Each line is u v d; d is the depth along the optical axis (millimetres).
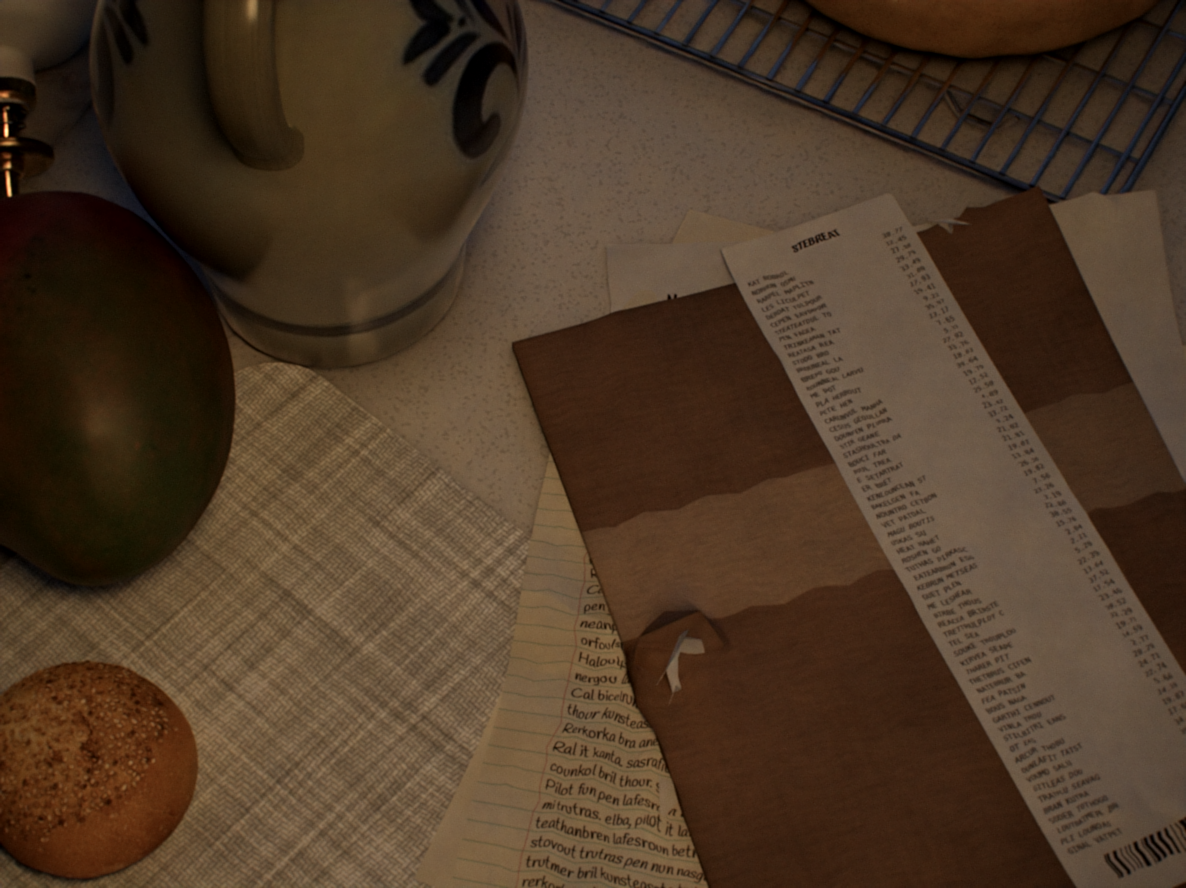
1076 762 860
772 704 874
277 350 956
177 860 852
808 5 1060
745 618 893
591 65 1044
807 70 1017
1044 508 914
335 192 841
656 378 950
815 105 1010
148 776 838
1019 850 843
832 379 948
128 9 840
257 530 922
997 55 1015
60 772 832
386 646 895
